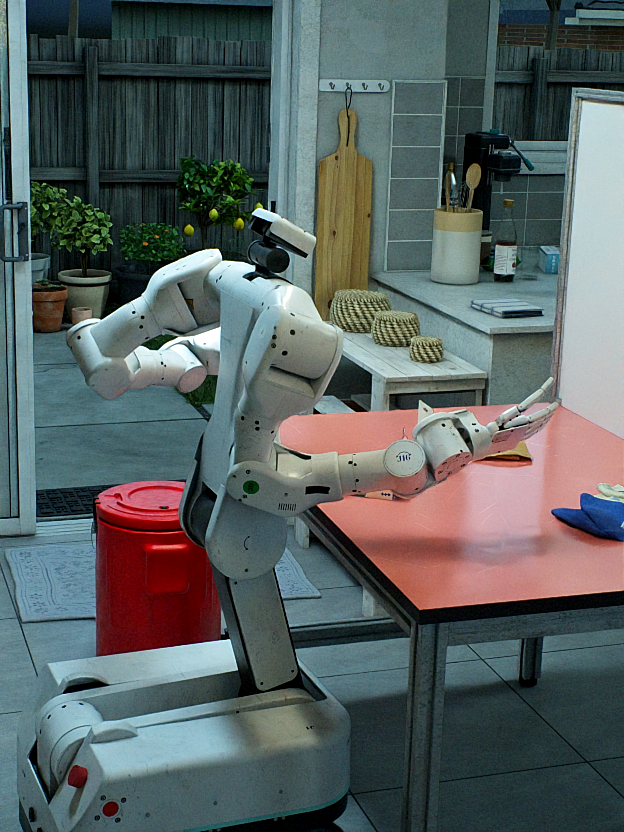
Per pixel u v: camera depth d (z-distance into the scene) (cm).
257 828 277.4
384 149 485.7
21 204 460.3
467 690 386.8
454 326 437.8
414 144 487.7
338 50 472.2
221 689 303.0
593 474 316.2
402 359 428.0
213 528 275.1
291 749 275.9
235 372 274.6
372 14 472.6
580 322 361.7
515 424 273.4
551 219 564.0
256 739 276.9
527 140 561.1
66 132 865.6
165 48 870.7
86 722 281.9
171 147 887.0
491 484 307.0
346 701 378.3
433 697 246.7
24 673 388.8
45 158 865.6
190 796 269.8
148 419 639.0
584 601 249.1
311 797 279.8
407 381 407.8
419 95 483.8
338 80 473.8
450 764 347.8
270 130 488.8
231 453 271.2
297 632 365.3
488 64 540.0
